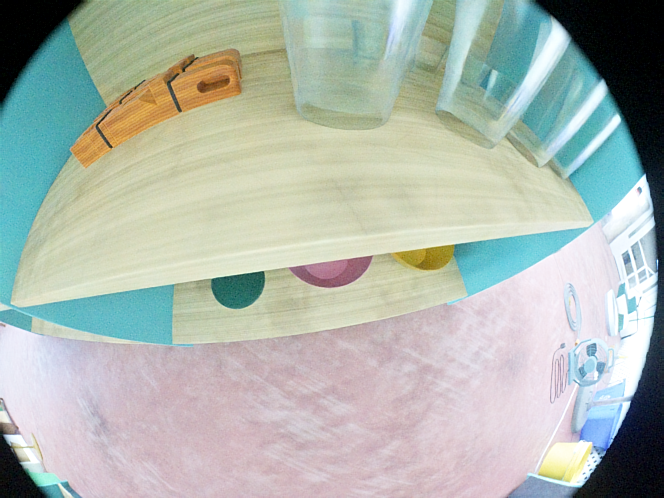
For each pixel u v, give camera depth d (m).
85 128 0.154
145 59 0.150
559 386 0.363
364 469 0.384
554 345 0.456
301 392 0.484
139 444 0.368
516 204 0.078
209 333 0.441
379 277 0.495
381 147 0.088
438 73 0.202
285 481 0.371
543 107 0.114
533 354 0.463
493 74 0.181
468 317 0.549
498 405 0.412
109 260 0.065
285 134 0.092
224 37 0.173
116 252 0.066
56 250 0.069
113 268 0.063
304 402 0.473
